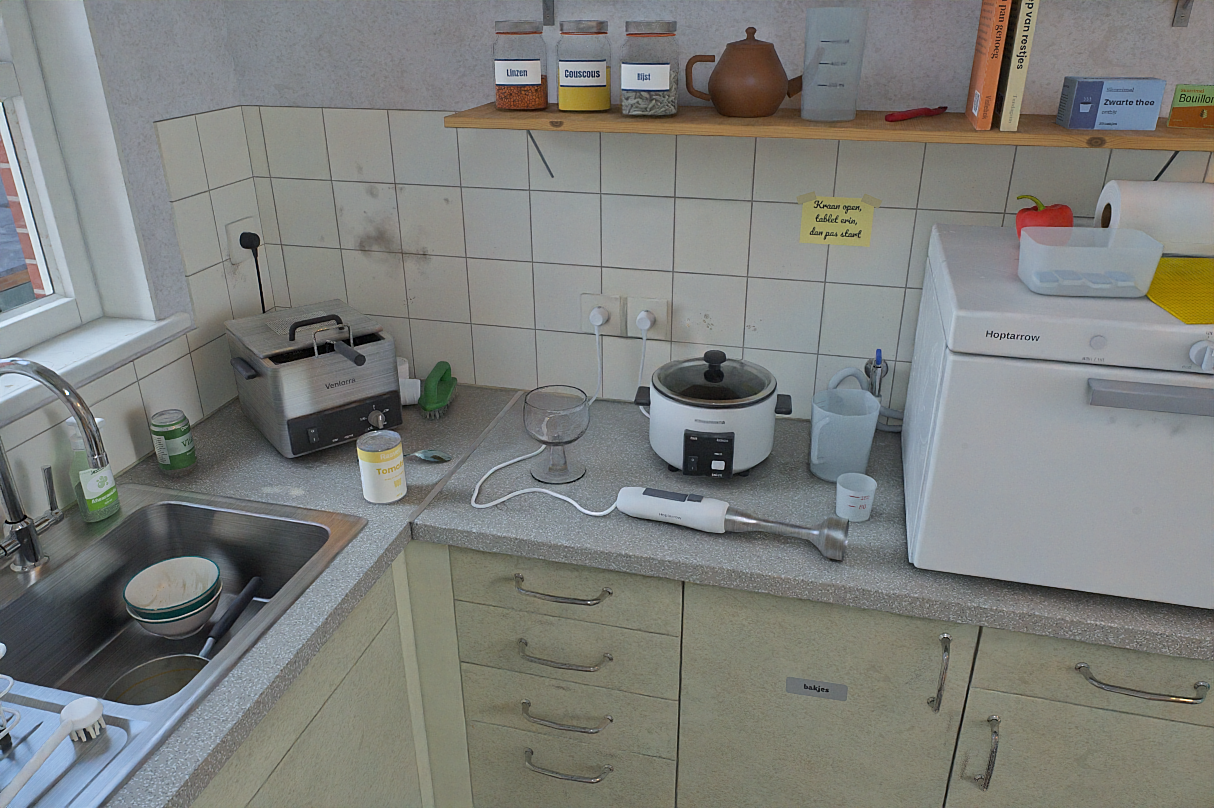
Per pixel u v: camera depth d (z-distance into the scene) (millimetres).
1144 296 1213
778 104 1534
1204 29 1435
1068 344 1148
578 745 1701
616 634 1567
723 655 1525
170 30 1713
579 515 1548
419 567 1623
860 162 1643
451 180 1866
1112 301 1195
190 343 1844
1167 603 1316
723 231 1761
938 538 1308
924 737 1486
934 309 1407
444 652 1694
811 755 1564
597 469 1695
